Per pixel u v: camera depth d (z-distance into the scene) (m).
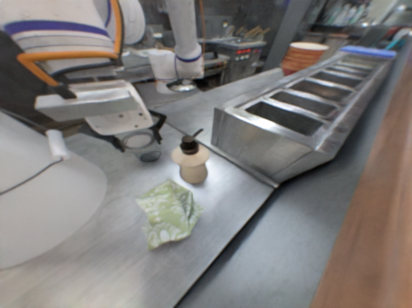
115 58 0.162
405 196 0.065
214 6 1.675
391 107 0.166
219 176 0.329
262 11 1.970
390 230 0.056
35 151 0.170
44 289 0.190
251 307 0.099
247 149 0.299
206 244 0.234
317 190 0.173
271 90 0.348
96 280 0.198
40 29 0.128
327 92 0.414
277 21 1.944
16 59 1.028
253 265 0.142
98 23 0.154
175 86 0.393
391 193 0.069
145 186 0.304
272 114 0.321
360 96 0.329
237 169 0.346
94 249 0.223
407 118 0.118
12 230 0.152
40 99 0.132
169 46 1.643
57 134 0.215
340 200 0.123
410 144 0.092
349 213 0.078
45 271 0.203
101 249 0.223
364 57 0.684
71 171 0.215
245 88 0.705
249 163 0.337
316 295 0.056
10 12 0.118
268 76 0.849
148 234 0.236
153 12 1.345
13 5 0.115
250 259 0.156
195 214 0.263
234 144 0.319
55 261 0.211
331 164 0.210
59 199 0.191
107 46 0.165
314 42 2.896
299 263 0.100
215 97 0.620
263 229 0.199
